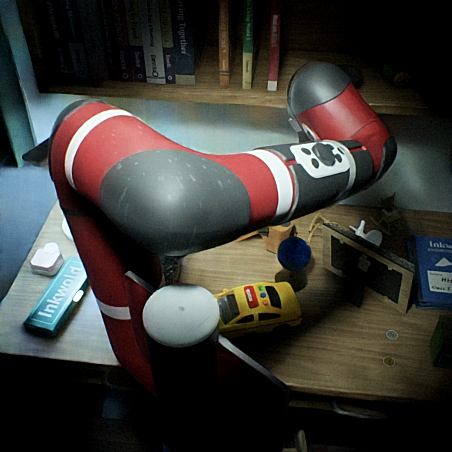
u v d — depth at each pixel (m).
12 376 1.353
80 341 1.260
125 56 1.170
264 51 1.306
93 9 1.115
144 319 0.605
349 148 0.744
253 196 0.583
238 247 1.467
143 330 0.758
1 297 2.117
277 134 1.479
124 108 1.485
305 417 1.916
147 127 0.599
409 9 1.213
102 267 0.752
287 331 1.275
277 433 0.655
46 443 1.579
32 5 1.109
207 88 1.188
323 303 1.332
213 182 0.545
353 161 0.725
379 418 1.201
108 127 0.585
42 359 1.235
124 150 0.561
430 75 1.174
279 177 0.619
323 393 1.184
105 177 0.557
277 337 1.264
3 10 1.343
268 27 1.279
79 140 0.588
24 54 1.415
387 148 0.805
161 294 0.625
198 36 1.194
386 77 1.189
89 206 0.684
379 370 1.201
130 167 0.543
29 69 1.443
